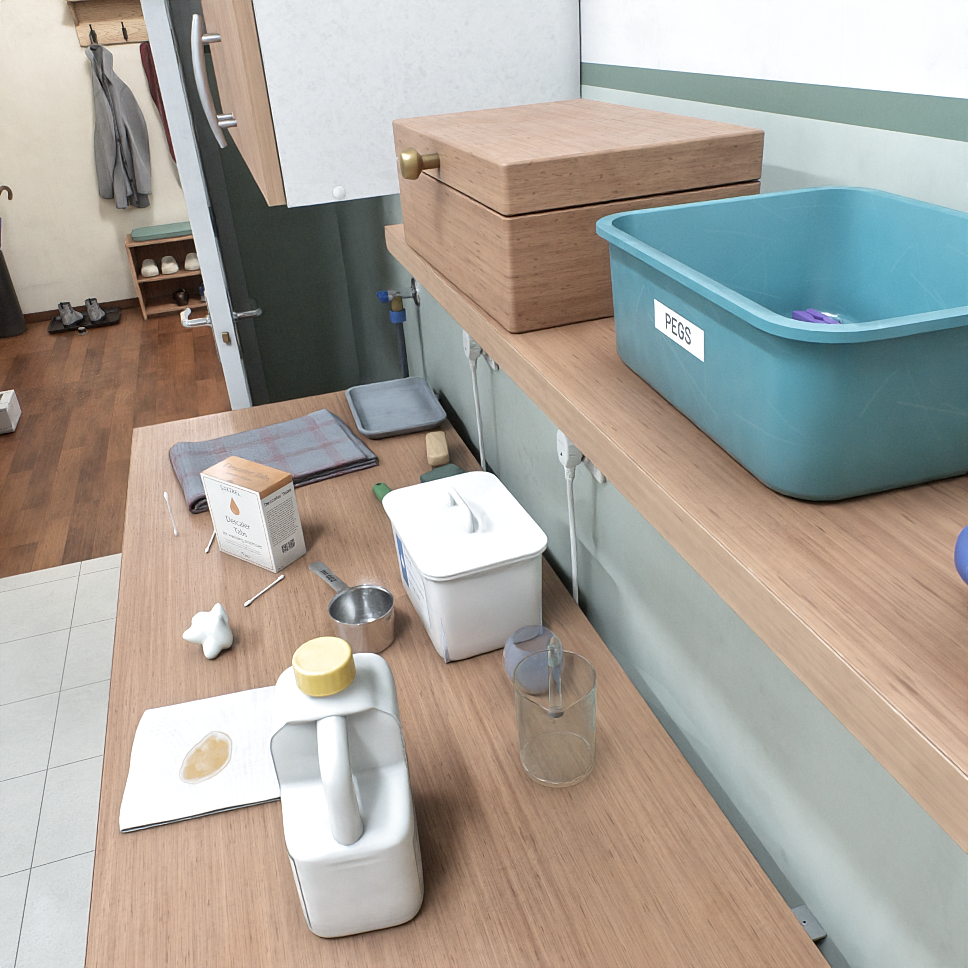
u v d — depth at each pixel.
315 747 0.710
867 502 0.343
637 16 0.741
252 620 1.141
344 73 0.802
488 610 1.019
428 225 0.675
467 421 1.630
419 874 0.745
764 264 0.502
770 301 0.512
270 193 0.830
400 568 1.156
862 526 0.328
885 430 0.328
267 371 2.913
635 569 0.992
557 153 0.509
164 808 0.870
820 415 0.321
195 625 1.071
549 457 1.207
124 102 5.090
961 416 0.334
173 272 5.379
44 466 3.692
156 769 0.917
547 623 1.093
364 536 1.303
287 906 0.772
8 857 1.948
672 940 0.720
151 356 4.819
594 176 0.512
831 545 0.319
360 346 2.851
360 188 0.850
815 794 0.720
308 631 1.113
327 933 0.734
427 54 0.816
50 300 5.521
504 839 0.818
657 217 0.475
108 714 1.005
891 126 0.496
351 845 0.695
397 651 1.066
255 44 0.772
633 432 0.411
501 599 1.018
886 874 0.647
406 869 0.719
